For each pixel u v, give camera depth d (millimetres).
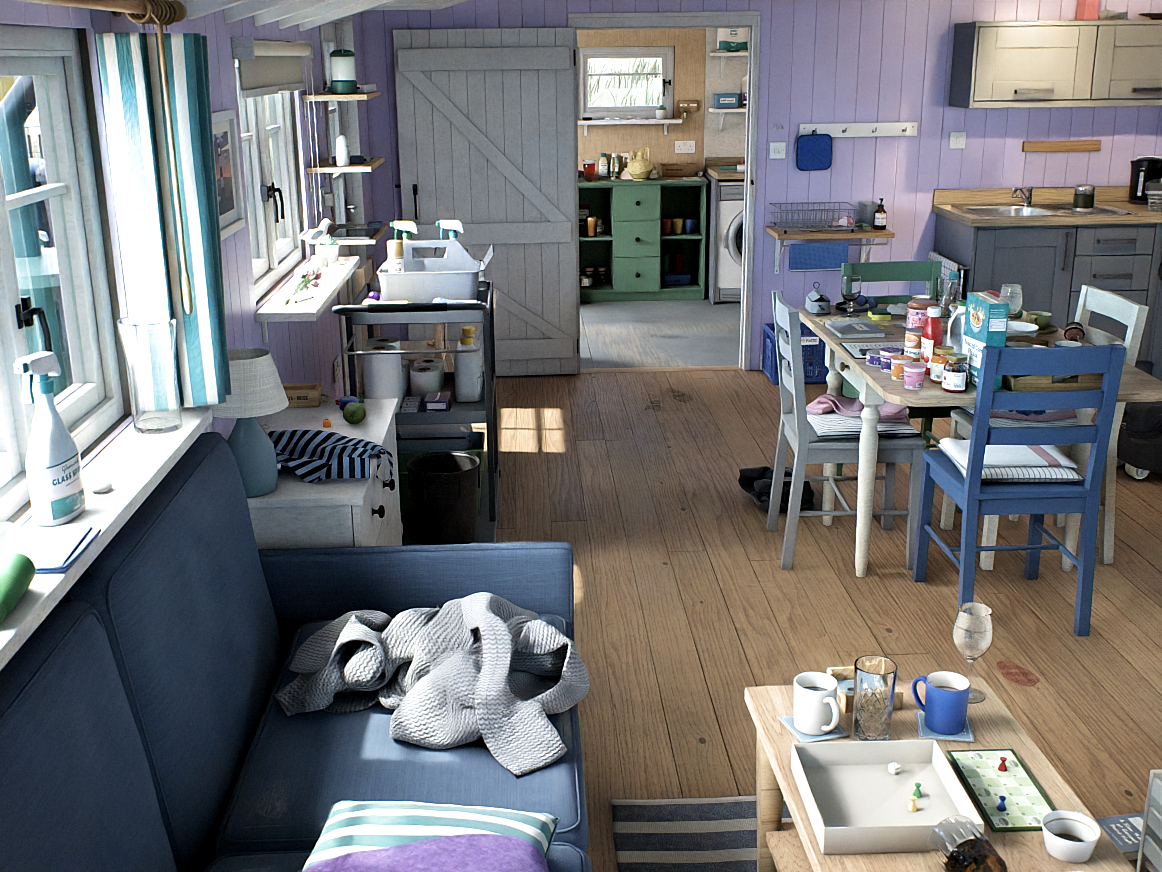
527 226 6661
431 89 6423
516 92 6474
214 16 3316
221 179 3323
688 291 8996
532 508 4916
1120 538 4540
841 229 6592
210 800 2238
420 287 4399
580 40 8846
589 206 9125
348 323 4143
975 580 4196
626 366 7126
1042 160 6733
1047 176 6759
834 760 2277
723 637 3811
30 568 1720
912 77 6581
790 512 4242
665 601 4066
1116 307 4229
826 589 4143
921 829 2024
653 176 8910
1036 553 4167
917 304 4259
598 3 6414
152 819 1954
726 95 8843
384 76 6479
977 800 2167
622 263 8886
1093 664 3614
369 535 3177
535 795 2214
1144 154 6744
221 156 3329
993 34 6227
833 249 6485
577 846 2144
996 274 6308
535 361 6902
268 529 3011
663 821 2891
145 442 2404
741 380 6791
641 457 5520
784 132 6639
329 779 2256
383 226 5109
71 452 1991
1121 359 3524
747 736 3258
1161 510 4808
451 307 3819
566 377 6906
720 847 2797
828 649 3726
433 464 4256
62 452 1968
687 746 3215
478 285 4695
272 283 4138
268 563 2925
